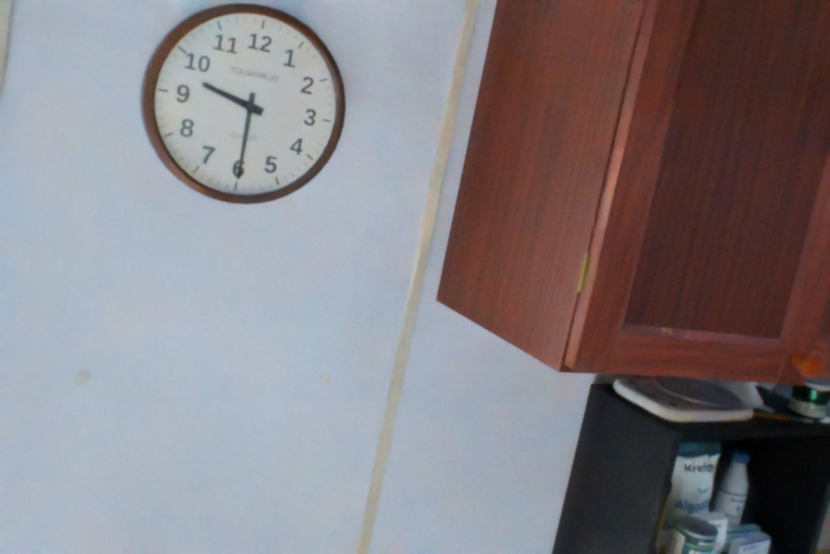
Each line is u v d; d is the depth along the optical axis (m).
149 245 1.048
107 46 0.975
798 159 1.071
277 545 1.231
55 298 1.006
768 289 1.096
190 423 1.125
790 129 1.056
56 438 1.042
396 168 1.195
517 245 1.110
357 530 1.296
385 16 1.138
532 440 1.436
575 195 1.019
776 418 1.481
